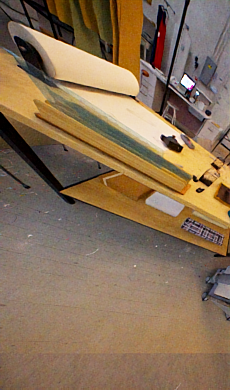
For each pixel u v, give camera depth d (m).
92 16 1.016
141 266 0.935
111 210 0.837
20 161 0.876
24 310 0.568
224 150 4.577
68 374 0.543
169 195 0.432
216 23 2.804
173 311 0.890
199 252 1.315
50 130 0.300
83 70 0.408
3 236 0.652
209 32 2.925
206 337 0.915
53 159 1.008
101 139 0.311
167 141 0.544
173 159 0.551
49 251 0.714
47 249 0.714
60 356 0.555
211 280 1.098
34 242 0.701
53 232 0.768
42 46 0.320
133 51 1.168
